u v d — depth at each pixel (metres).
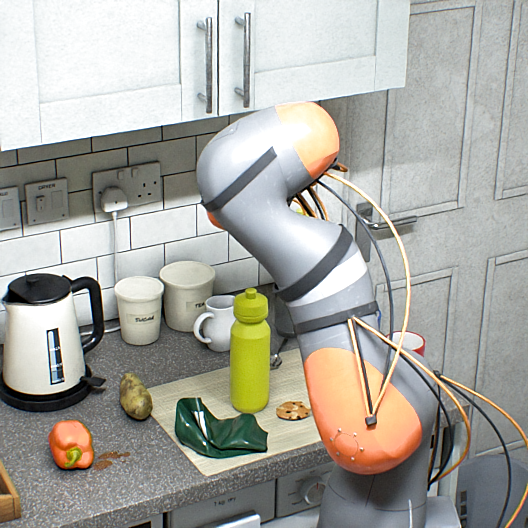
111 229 2.649
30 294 2.360
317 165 1.885
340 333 1.893
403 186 3.031
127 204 2.633
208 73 2.205
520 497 3.409
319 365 1.906
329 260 1.885
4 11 2.034
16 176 2.500
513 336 3.416
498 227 3.232
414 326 3.227
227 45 2.251
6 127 2.112
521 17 3.001
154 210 2.681
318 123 1.881
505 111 3.084
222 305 2.639
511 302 3.362
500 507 3.456
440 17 2.889
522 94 3.096
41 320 2.356
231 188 1.854
